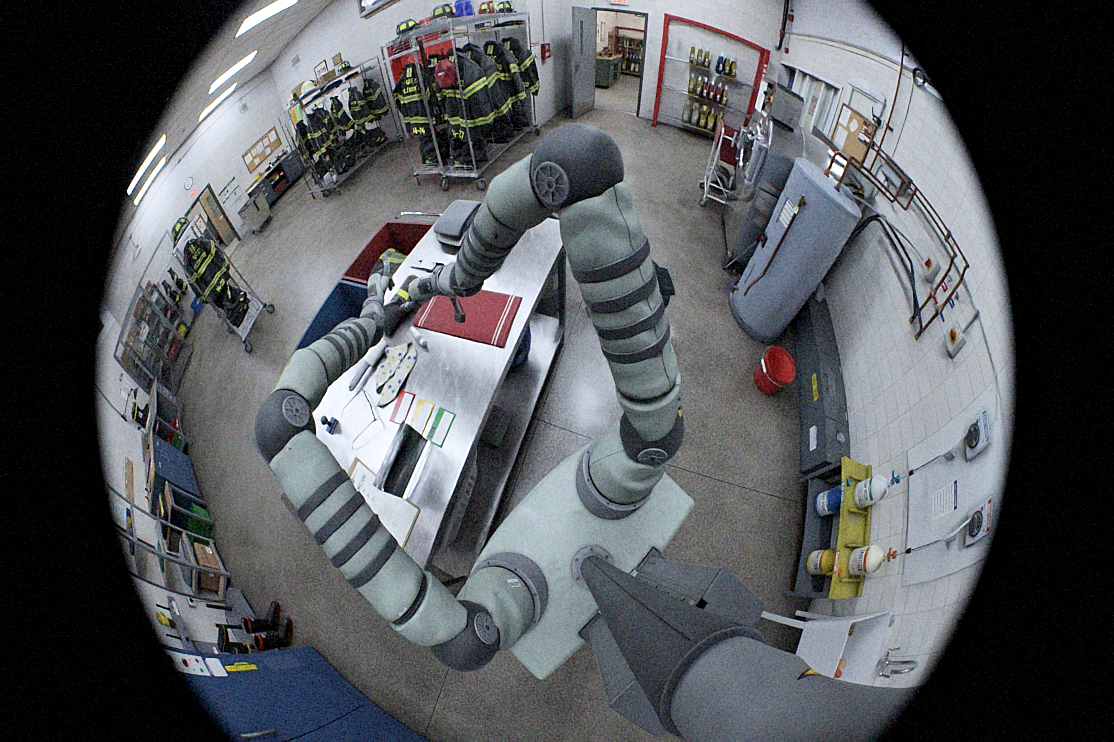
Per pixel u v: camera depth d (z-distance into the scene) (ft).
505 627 1.268
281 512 4.905
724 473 5.337
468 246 1.448
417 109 7.920
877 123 2.044
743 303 6.666
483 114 7.553
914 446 2.181
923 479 1.707
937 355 1.726
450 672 3.759
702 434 5.732
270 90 8.162
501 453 5.057
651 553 1.864
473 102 7.094
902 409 2.722
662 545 1.876
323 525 0.852
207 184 6.939
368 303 2.087
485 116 7.630
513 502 5.302
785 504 4.880
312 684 2.252
